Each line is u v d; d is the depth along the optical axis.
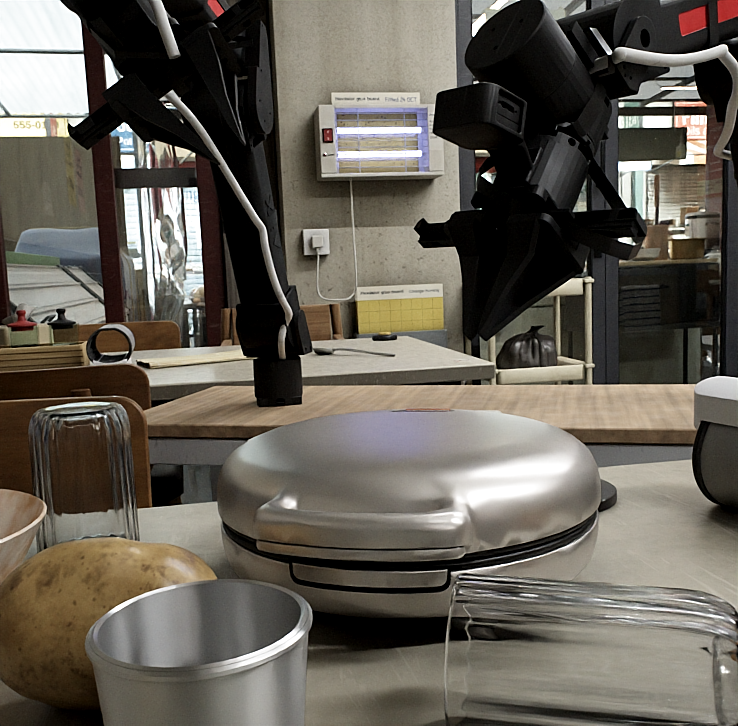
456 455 0.426
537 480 0.412
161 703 0.237
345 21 2.675
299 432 0.499
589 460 0.459
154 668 0.236
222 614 0.302
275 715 0.251
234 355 1.761
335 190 2.726
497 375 2.645
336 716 0.344
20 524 0.463
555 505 0.412
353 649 0.403
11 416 0.859
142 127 0.635
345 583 0.397
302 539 0.375
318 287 2.750
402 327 2.750
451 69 2.757
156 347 2.292
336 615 0.444
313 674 0.380
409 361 1.616
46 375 1.156
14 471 0.857
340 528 0.369
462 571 0.392
